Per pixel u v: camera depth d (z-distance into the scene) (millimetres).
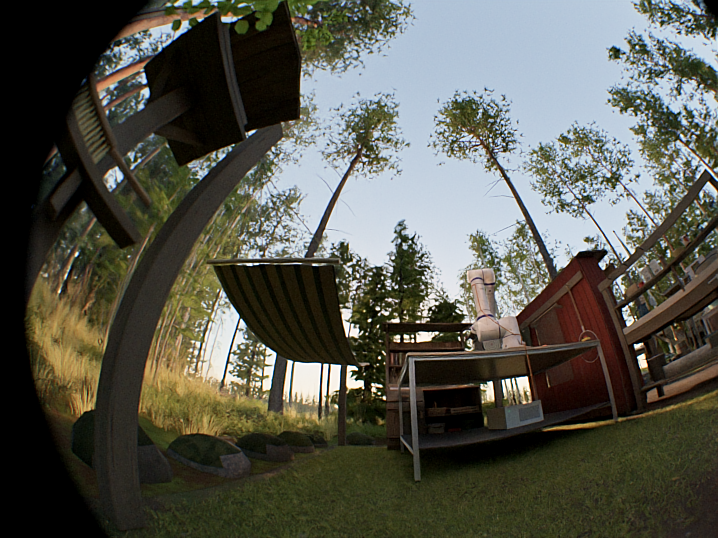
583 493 468
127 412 136
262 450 1102
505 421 1719
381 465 1502
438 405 3082
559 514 399
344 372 3043
